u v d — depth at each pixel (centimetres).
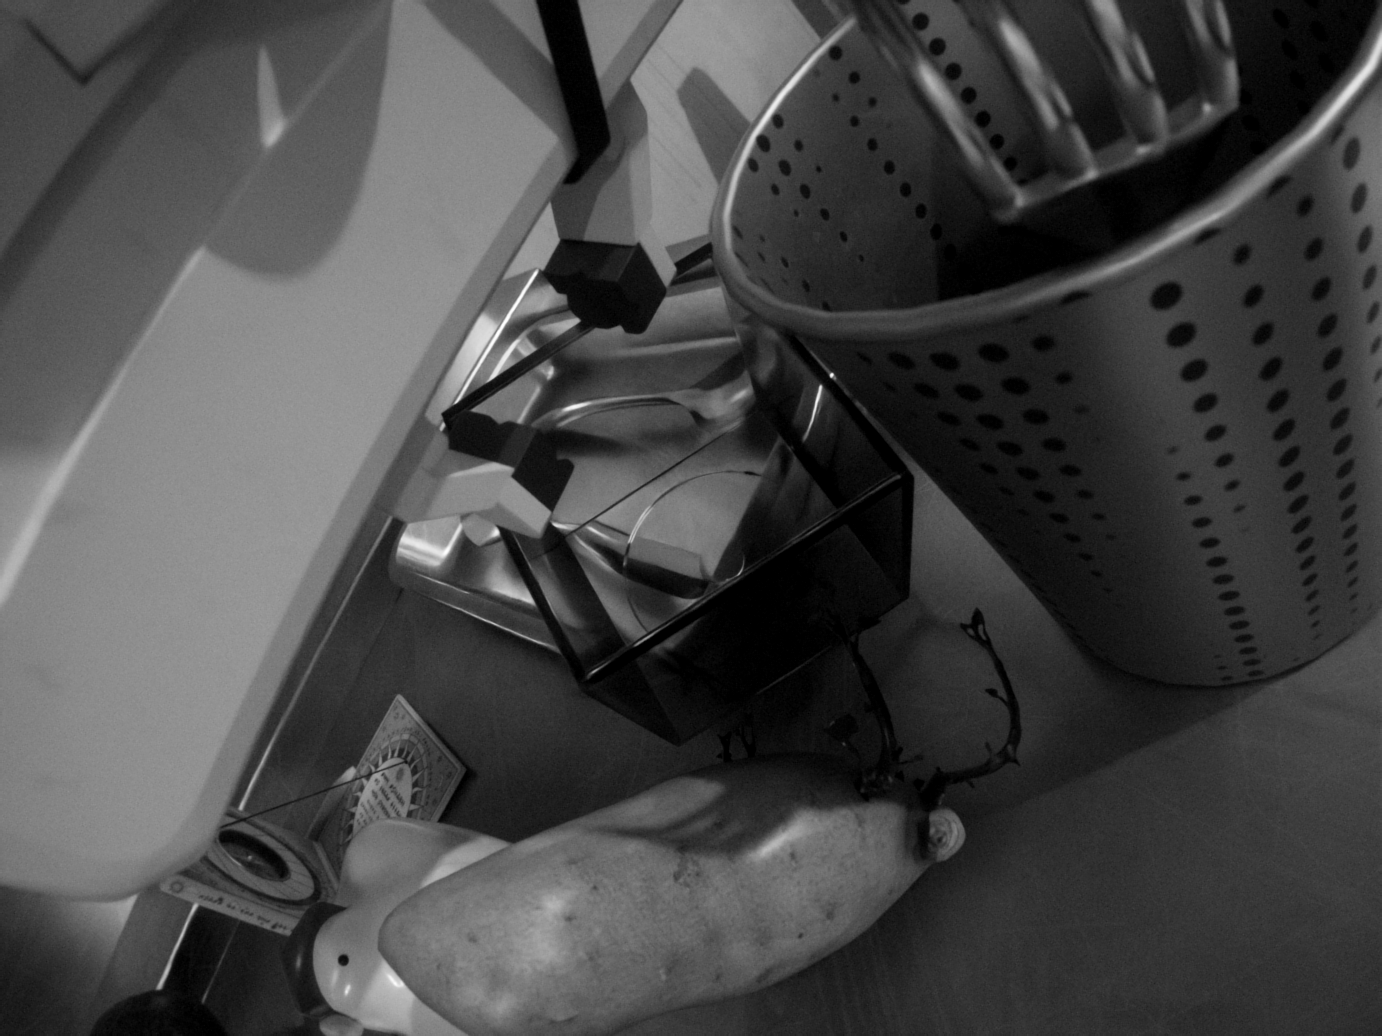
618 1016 13.3
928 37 15.0
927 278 17.9
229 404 7.8
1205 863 14.5
